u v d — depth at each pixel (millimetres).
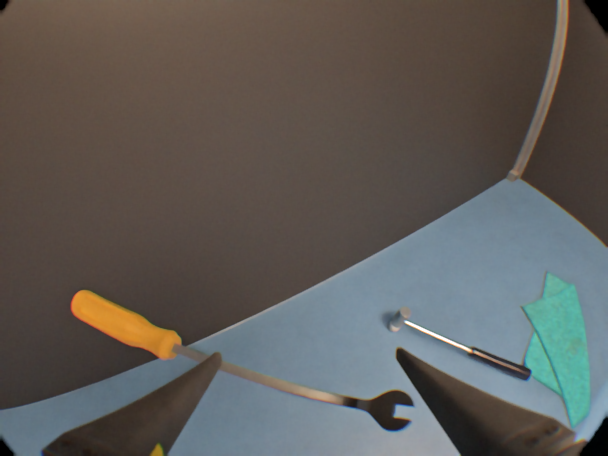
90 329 300
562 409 285
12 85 127
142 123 207
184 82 205
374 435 324
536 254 541
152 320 350
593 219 566
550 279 482
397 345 422
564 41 446
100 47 154
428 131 410
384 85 311
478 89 414
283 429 336
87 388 355
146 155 225
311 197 366
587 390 279
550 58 505
